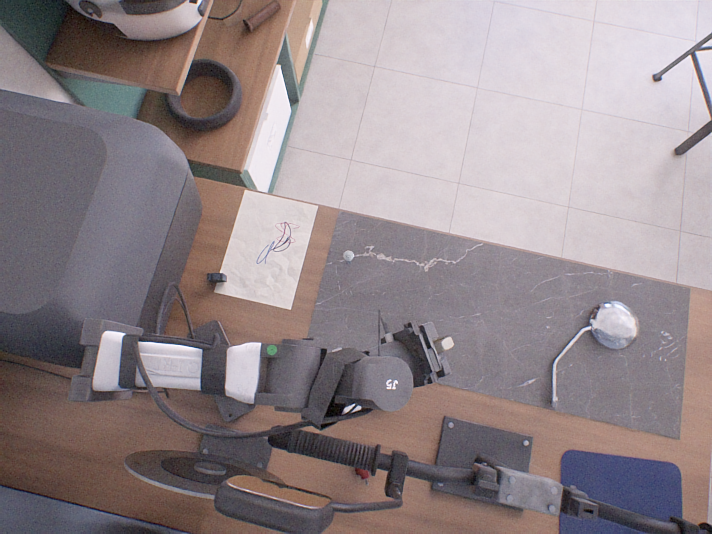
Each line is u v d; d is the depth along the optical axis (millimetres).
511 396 965
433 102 2012
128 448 935
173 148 764
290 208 1051
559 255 1866
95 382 517
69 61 1038
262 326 992
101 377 519
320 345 549
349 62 2051
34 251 648
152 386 489
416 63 2054
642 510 918
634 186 1935
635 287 1019
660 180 1943
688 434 953
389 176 1933
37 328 633
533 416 957
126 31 994
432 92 2023
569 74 2050
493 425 952
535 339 991
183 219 846
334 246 1032
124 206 684
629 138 1984
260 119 1589
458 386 968
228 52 1483
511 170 1945
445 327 995
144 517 907
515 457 934
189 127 1401
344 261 1025
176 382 519
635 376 976
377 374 496
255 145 1567
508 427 952
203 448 931
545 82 2040
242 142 1414
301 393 517
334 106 2002
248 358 522
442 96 2019
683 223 1902
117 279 686
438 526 909
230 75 1413
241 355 523
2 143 683
